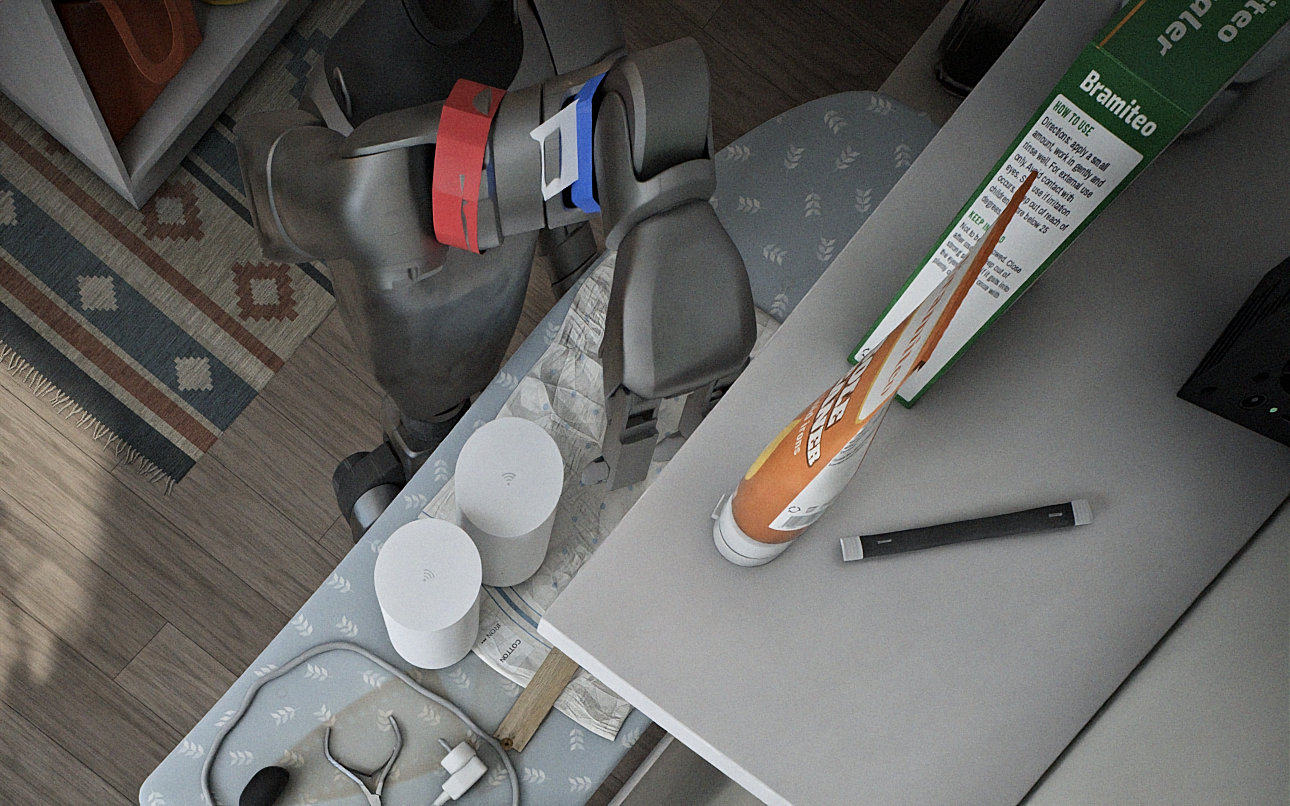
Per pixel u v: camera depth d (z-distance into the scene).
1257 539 0.372
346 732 0.762
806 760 0.356
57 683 1.706
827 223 0.832
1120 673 0.362
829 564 0.369
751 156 0.842
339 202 0.483
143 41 1.684
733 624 0.365
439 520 0.645
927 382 0.363
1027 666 0.362
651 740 1.694
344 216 0.486
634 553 0.370
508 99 0.450
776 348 0.383
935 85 0.895
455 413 0.931
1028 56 0.400
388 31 0.578
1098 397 0.379
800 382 0.381
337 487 1.046
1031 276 0.310
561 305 0.823
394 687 0.769
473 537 0.688
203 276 1.827
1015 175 0.293
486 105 0.445
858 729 0.358
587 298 0.820
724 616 0.366
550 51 0.625
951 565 0.369
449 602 0.646
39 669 1.710
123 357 1.801
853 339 0.383
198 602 1.733
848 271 0.387
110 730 1.692
